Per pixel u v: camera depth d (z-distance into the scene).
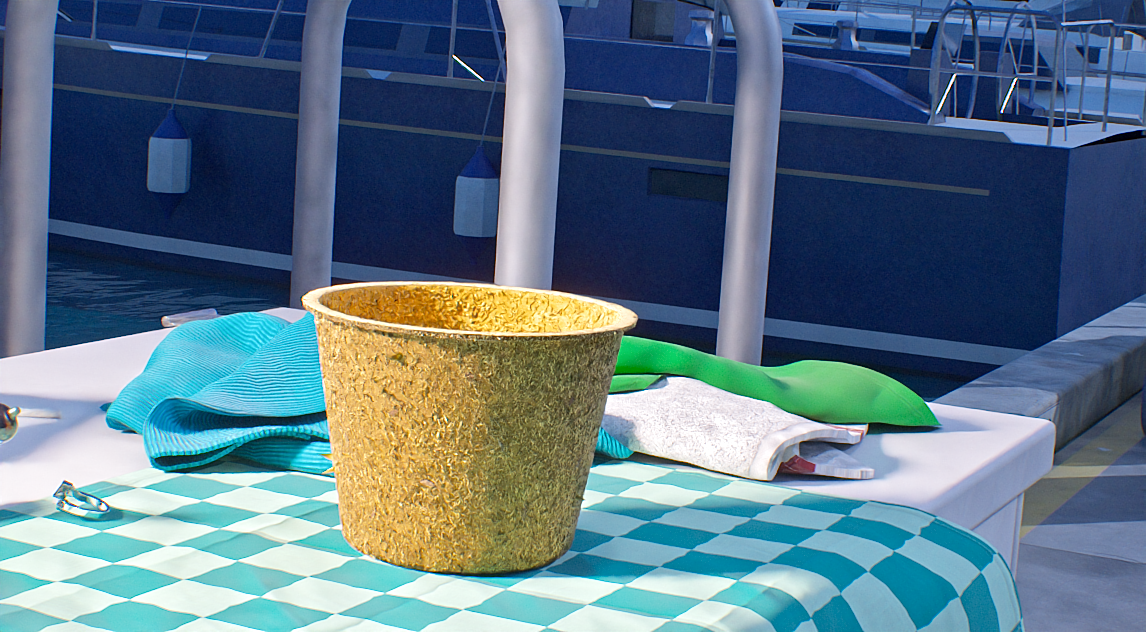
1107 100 10.660
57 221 12.604
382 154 11.165
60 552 0.765
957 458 1.045
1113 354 4.314
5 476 0.876
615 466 0.973
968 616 0.857
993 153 9.813
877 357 10.303
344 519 0.794
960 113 12.168
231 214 11.777
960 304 10.040
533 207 1.337
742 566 0.811
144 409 0.972
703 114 10.355
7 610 0.688
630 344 1.043
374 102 11.126
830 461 0.999
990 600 0.880
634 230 10.634
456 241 11.112
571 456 0.778
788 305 10.405
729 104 10.761
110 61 11.956
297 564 0.772
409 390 0.750
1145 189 11.512
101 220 12.355
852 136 10.069
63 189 12.460
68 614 0.691
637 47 10.978
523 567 0.779
